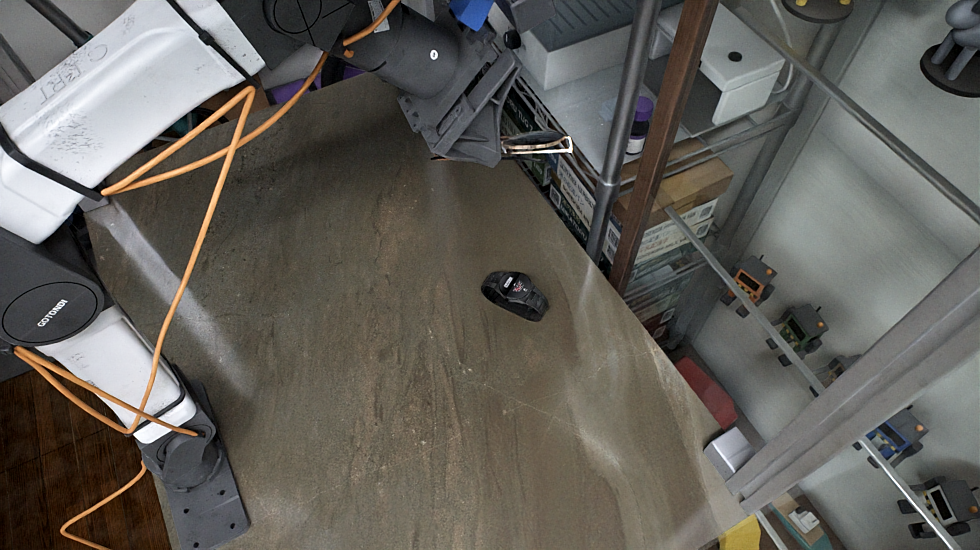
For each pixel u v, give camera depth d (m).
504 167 0.990
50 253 0.407
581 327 0.839
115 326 0.493
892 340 0.425
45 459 1.504
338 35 0.447
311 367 0.815
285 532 0.708
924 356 0.419
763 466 0.637
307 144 1.024
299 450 0.757
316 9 0.405
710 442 0.754
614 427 0.766
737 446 0.715
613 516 0.711
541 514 0.714
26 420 1.557
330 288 0.878
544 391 0.792
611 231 1.093
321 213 0.948
